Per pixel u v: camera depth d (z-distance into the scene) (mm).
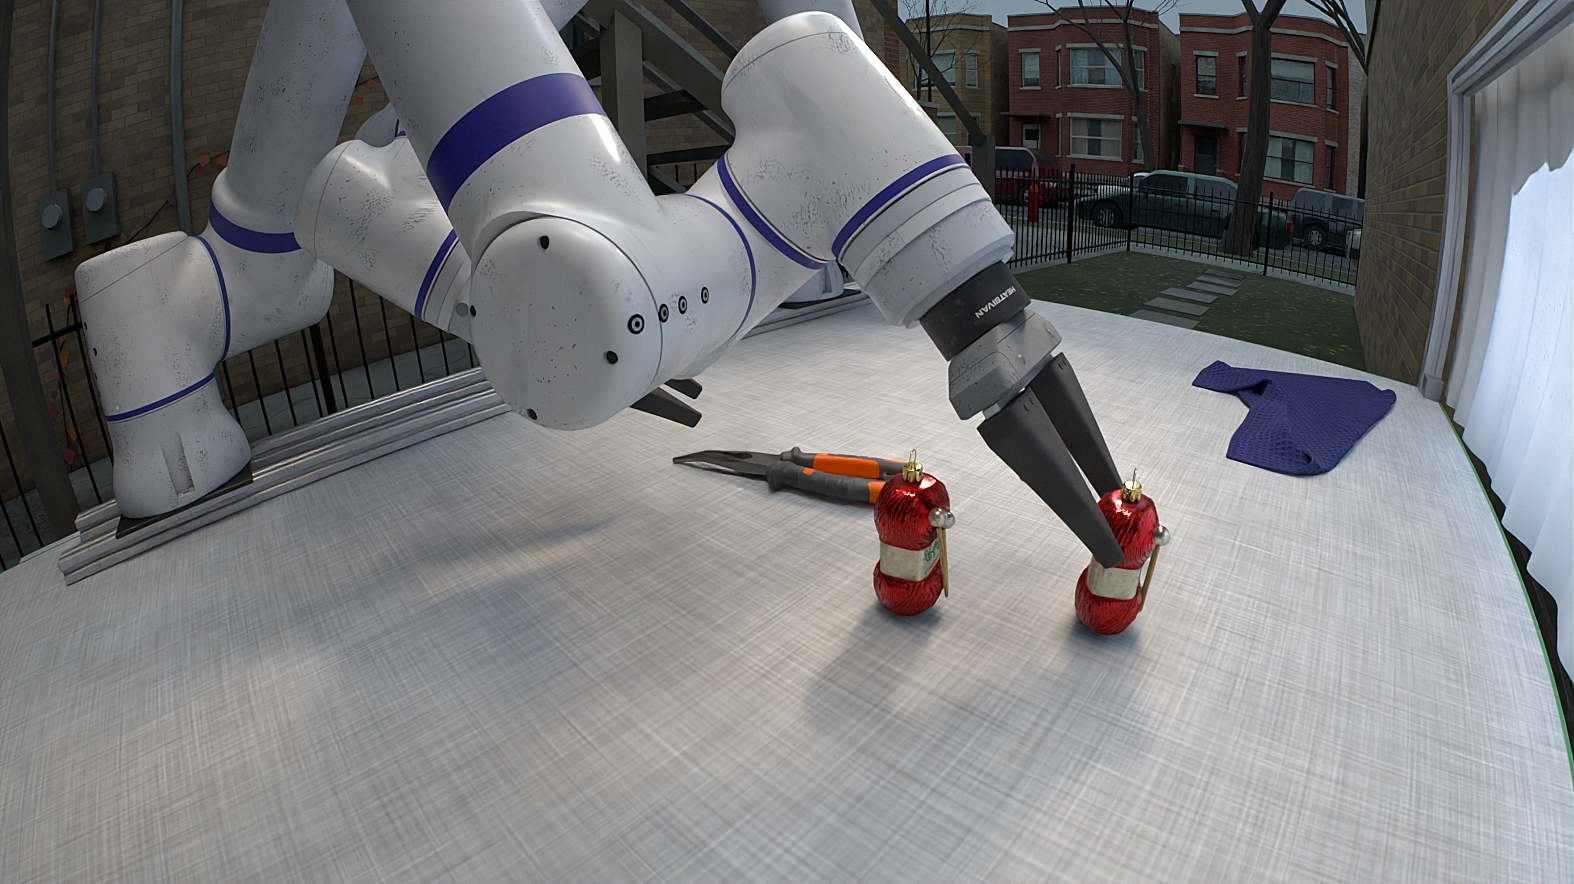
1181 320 4442
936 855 263
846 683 376
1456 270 730
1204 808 262
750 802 297
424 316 462
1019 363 340
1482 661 292
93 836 181
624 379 275
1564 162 321
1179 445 667
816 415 774
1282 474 589
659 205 314
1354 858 206
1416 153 1911
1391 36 2498
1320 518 503
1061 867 248
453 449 713
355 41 475
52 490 1266
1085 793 286
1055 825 271
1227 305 5139
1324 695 312
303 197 382
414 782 290
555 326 270
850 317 1235
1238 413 752
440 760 308
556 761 317
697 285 314
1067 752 313
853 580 473
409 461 685
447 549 513
